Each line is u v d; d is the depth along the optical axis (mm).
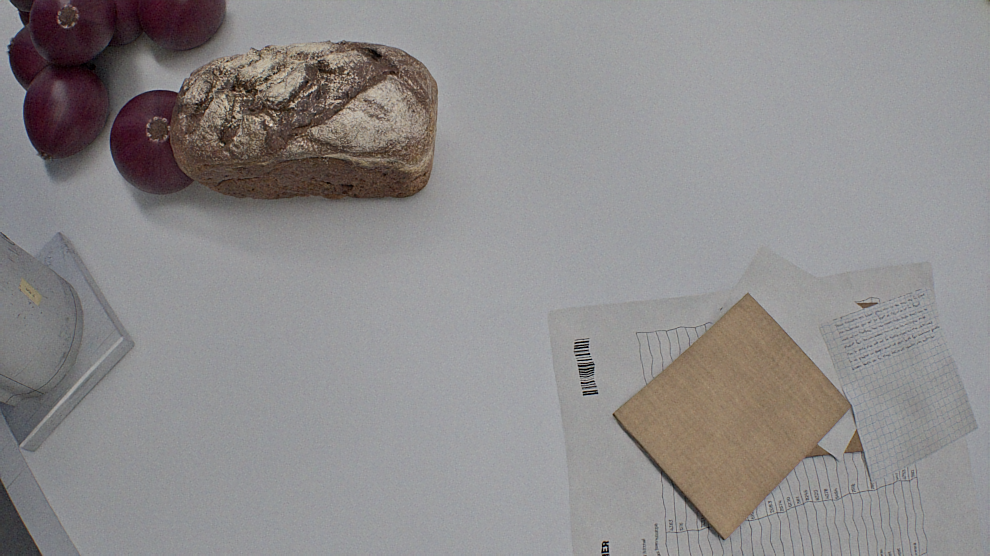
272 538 343
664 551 337
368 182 399
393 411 374
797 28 497
